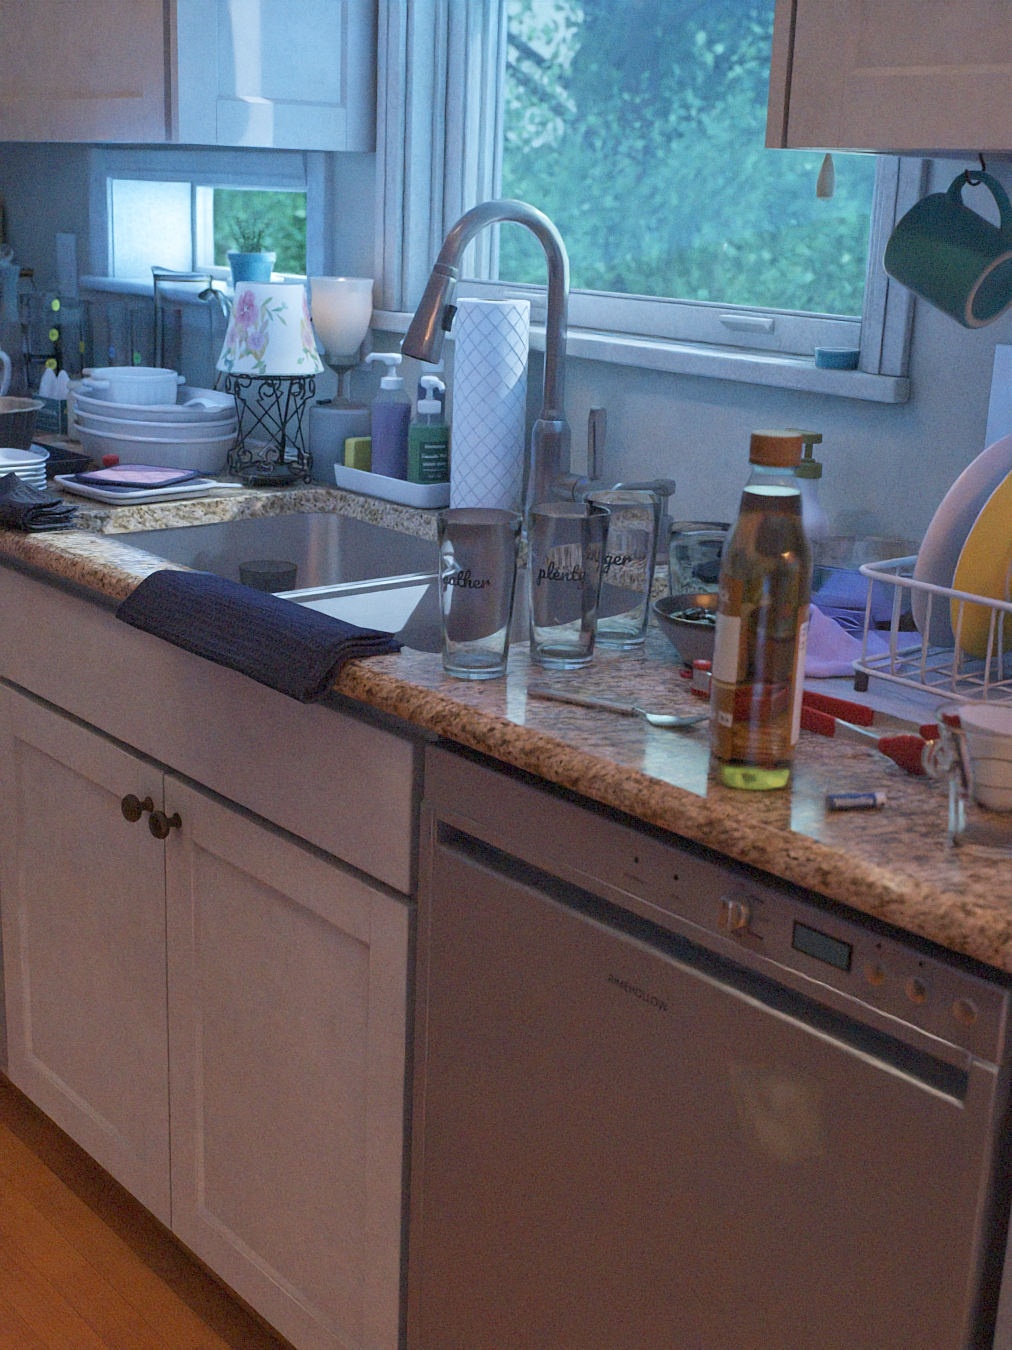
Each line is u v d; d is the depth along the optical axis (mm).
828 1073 1189
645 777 1280
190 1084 1944
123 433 2451
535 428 2129
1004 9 1315
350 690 1547
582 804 1360
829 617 1640
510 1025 1462
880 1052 1169
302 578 2428
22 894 2243
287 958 1751
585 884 1358
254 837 1752
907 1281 1161
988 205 1710
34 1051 2299
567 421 2135
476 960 1486
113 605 1960
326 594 1956
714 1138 1287
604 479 2193
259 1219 1879
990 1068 1082
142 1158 2078
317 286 2407
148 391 2539
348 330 2419
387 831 1565
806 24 1451
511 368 2164
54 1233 2238
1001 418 1729
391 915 1581
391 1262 1669
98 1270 2166
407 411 2346
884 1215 1169
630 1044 1346
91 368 2739
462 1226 1562
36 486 2255
